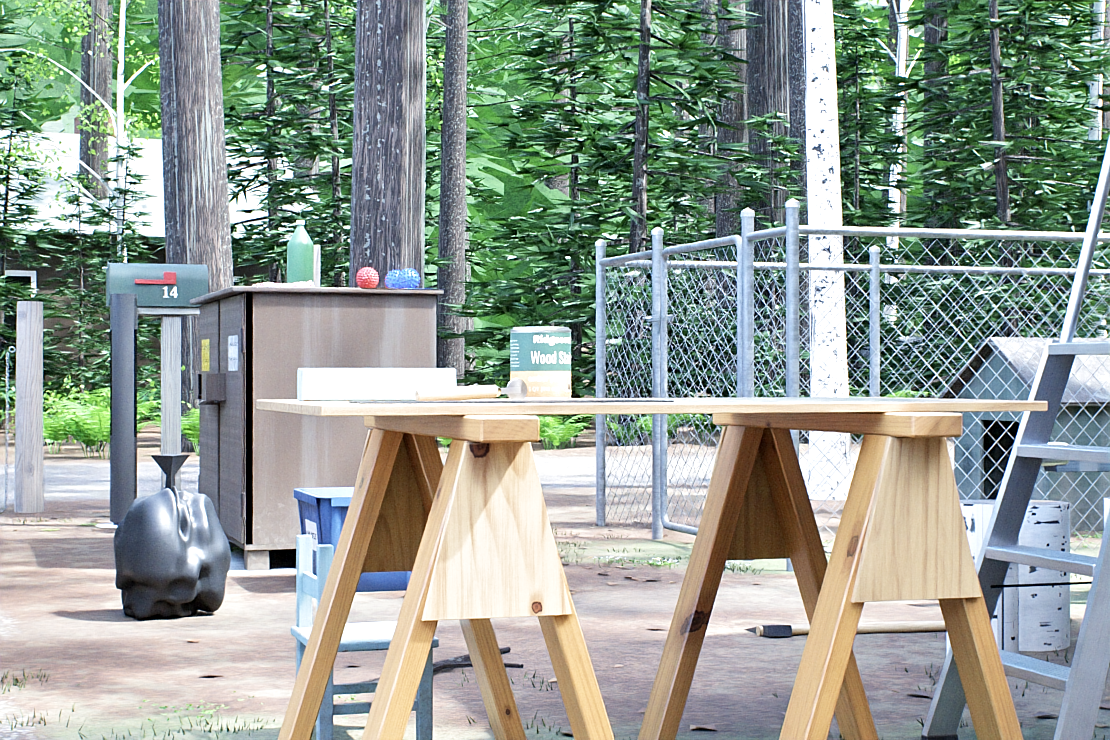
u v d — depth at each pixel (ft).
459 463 8.868
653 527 26.143
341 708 11.290
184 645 15.913
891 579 9.558
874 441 9.738
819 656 9.574
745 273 23.133
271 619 17.600
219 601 17.833
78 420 51.240
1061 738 10.231
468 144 101.102
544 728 12.186
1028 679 10.695
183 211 55.932
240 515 21.912
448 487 8.949
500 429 8.690
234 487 22.390
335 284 59.296
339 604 10.560
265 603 18.828
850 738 11.731
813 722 9.462
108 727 12.220
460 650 15.626
